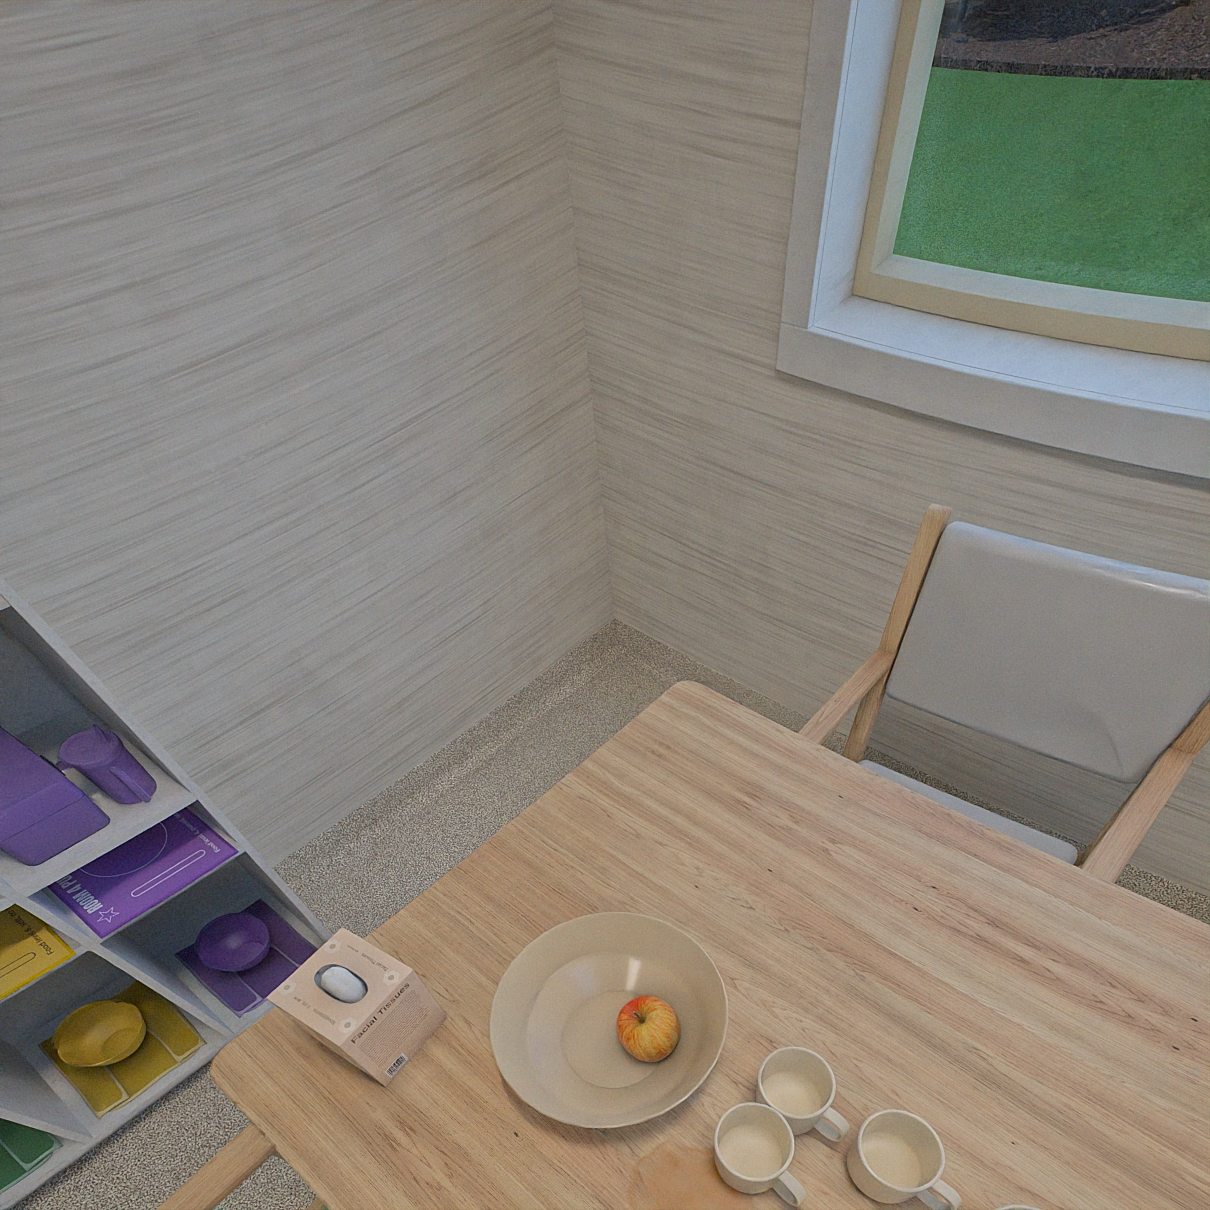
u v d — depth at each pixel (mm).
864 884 961
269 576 1527
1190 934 893
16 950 1286
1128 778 1229
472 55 1405
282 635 1604
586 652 2356
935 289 1406
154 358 1262
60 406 1215
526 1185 777
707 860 998
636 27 1393
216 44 1182
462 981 917
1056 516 1382
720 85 1352
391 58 1325
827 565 1733
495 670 2103
